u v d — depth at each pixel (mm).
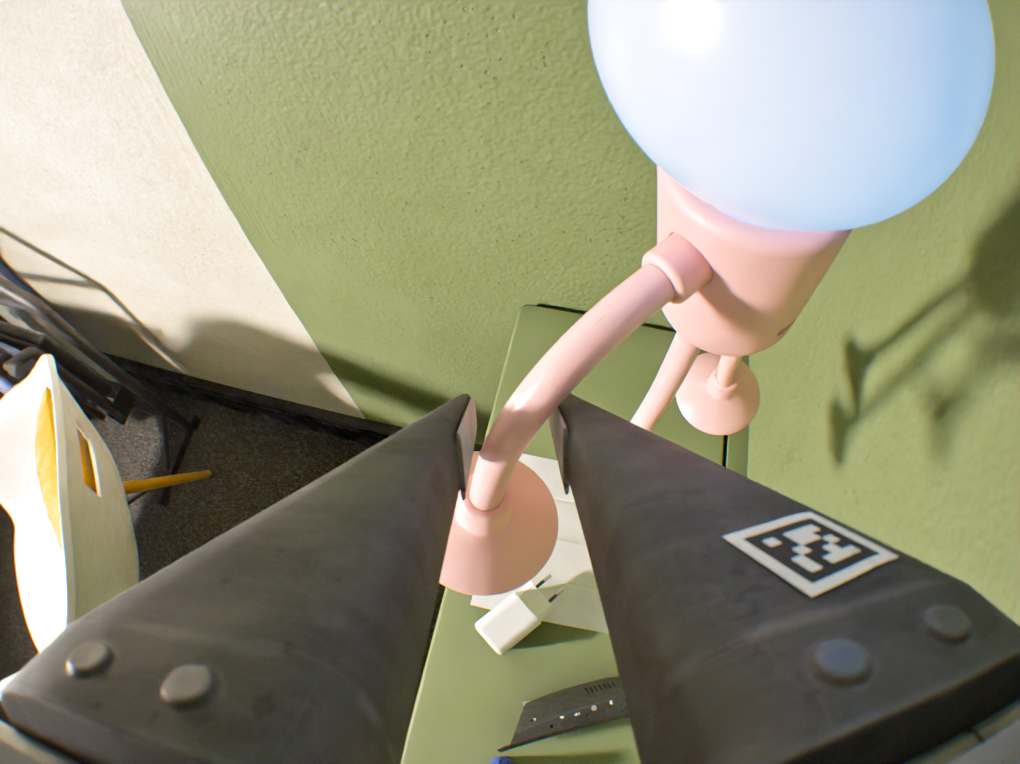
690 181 74
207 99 412
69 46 333
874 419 284
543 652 441
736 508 55
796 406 418
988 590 145
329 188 516
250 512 1254
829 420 350
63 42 327
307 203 546
